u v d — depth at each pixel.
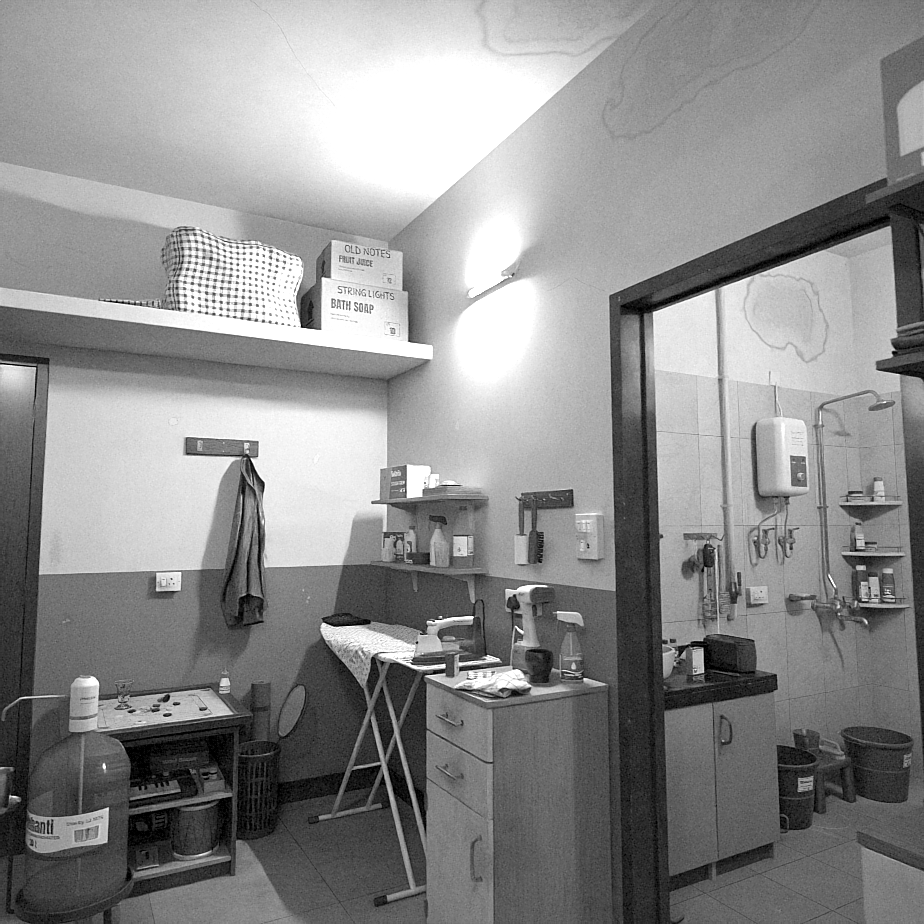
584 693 2.145
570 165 2.502
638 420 2.230
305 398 3.657
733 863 2.766
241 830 3.044
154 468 3.279
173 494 3.310
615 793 2.168
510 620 2.719
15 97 2.615
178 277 2.950
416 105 2.672
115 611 3.153
